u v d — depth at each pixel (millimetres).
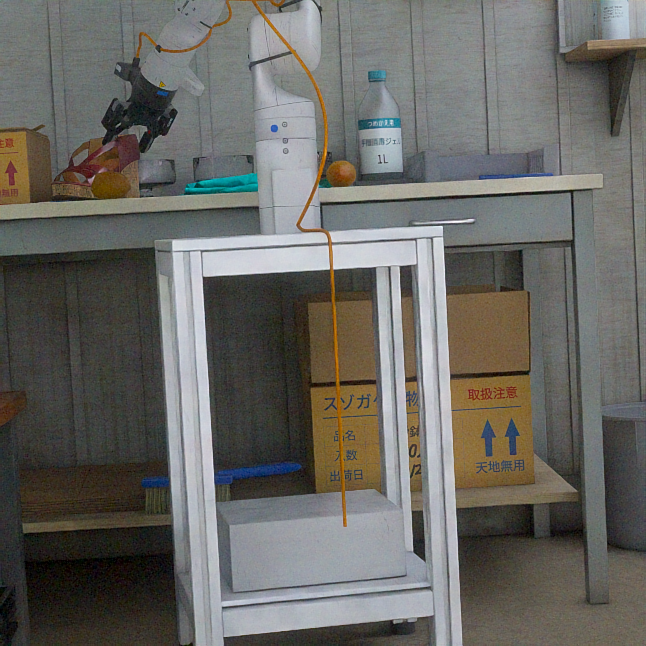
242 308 3199
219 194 2551
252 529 2223
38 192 2782
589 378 2605
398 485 2493
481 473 2765
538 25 3180
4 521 2454
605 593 2630
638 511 3011
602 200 3208
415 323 2218
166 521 2659
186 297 2132
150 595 2867
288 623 2180
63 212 2545
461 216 2576
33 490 2830
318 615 2187
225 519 2264
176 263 2120
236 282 3195
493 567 2947
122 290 3189
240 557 2222
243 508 2343
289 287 3195
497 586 2795
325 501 2366
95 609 2782
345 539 2250
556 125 3195
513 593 2738
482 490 2735
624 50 2999
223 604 2179
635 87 3191
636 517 3015
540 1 3177
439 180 2820
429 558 2226
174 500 2420
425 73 3179
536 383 3173
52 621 2711
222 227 2574
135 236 2571
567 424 3236
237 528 2219
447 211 2575
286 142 2254
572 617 2556
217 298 3192
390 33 3172
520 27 3179
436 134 3188
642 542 3017
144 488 2788
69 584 2992
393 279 2466
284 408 3215
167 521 2659
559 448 3239
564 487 2722
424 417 2201
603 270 3217
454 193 2562
